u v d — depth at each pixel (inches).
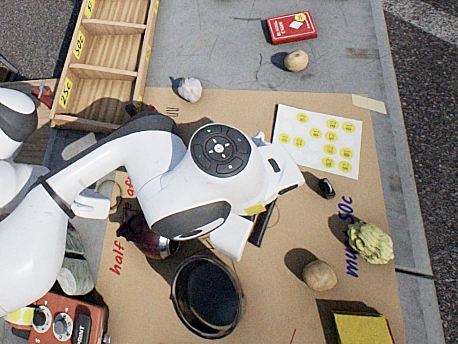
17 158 43.51
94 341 25.49
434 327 20.77
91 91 38.47
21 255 18.23
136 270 28.44
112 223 31.03
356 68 29.52
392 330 21.36
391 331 21.35
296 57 30.05
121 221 30.82
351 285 23.05
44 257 18.49
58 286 30.19
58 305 27.64
